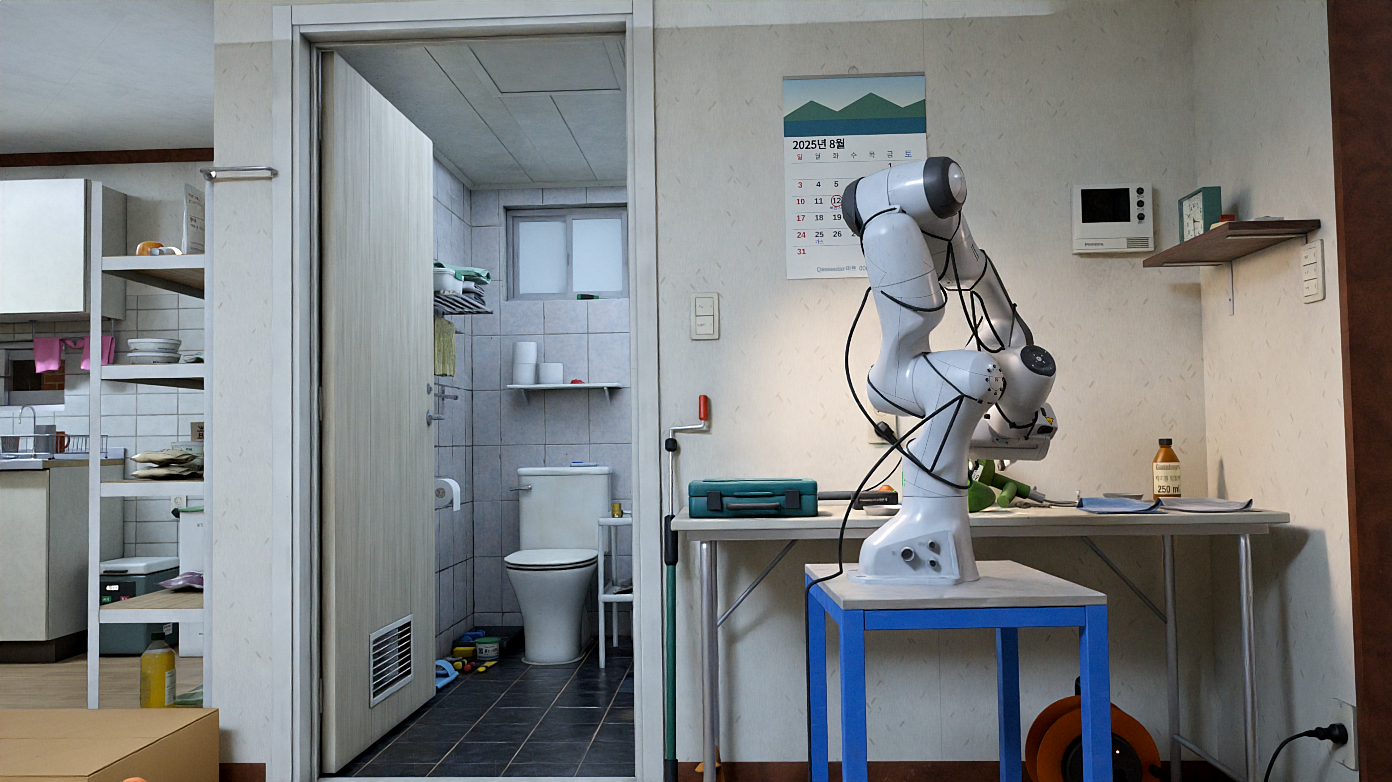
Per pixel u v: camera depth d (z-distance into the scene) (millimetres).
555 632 4150
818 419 2605
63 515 4405
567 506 4561
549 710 3419
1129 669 2546
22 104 4205
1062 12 2619
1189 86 2597
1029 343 1991
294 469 2657
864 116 2627
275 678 2630
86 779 2048
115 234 4808
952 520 1722
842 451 2599
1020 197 2605
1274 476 2235
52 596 4325
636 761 2588
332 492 2780
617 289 4880
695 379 2624
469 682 3842
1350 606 1963
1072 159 2603
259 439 2669
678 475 2616
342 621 2814
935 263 1852
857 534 2124
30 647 4340
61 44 3594
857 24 2641
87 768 2089
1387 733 1908
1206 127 2528
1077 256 2592
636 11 2657
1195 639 2542
